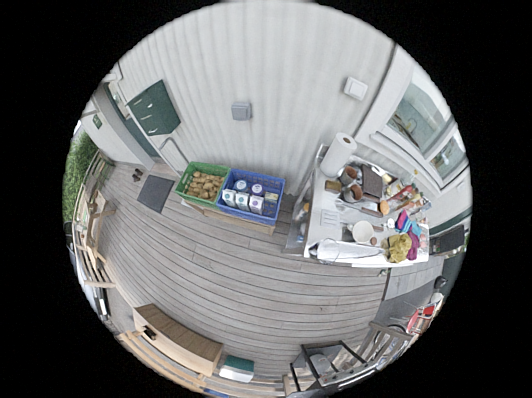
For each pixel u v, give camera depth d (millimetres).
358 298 1050
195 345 587
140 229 1335
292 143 744
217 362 562
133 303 788
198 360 388
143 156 1482
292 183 1175
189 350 453
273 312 1055
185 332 736
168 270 1167
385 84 192
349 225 518
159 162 1772
